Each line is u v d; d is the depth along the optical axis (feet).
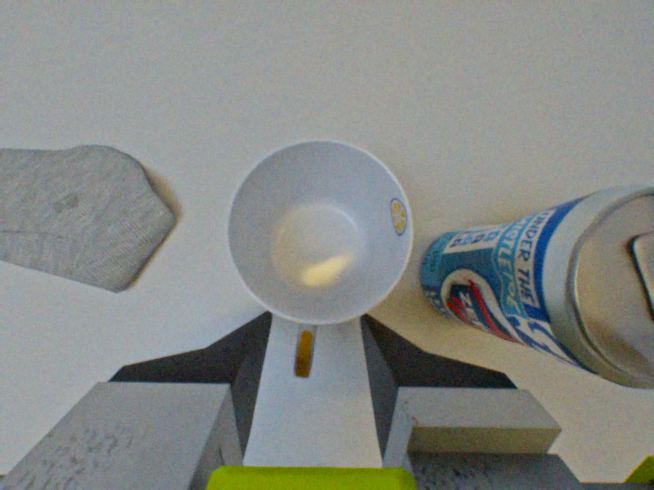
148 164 0.618
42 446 0.173
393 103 0.630
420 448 0.204
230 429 0.229
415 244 0.615
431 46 0.637
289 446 0.592
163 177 0.617
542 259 0.271
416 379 0.244
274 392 0.597
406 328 0.606
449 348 0.605
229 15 0.636
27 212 0.588
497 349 0.605
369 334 0.354
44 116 0.621
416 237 0.616
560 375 0.604
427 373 0.251
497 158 0.626
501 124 0.630
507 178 0.624
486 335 0.607
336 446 0.593
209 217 0.614
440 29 0.639
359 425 0.595
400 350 0.295
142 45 0.631
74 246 0.599
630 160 0.628
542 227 0.290
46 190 0.595
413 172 0.623
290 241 0.598
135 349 0.599
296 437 0.593
